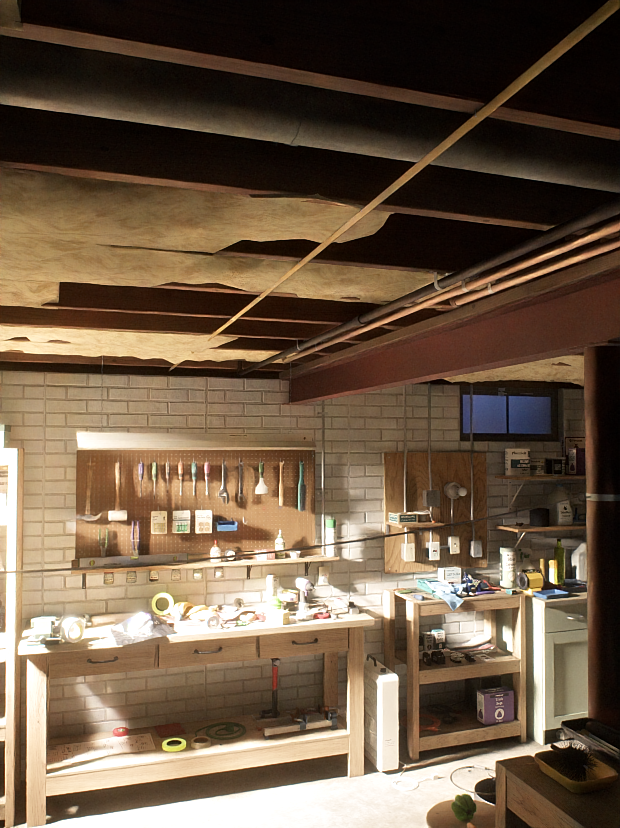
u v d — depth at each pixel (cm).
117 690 395.1
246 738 378.4
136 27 77.3
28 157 111.4
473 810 254.4
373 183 130.7
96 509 393.5
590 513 171.3
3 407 382.5
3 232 139.6
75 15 75.2
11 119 110.8
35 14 73.9
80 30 75.5
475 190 137.7
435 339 256.9
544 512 468.1
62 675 337.5
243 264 172.1
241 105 100.4
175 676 405.8
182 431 413.3
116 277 175.8
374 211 139.4
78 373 396.3
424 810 348.8
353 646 387.7
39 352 338.0
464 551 467.6
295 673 429.0
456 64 90.4
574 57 96.6
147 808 350.2
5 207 121.5
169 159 118.6
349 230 150.8
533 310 201.2
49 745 367.5
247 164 123.0
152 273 172.5
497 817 144.9
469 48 91.1
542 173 121.0
